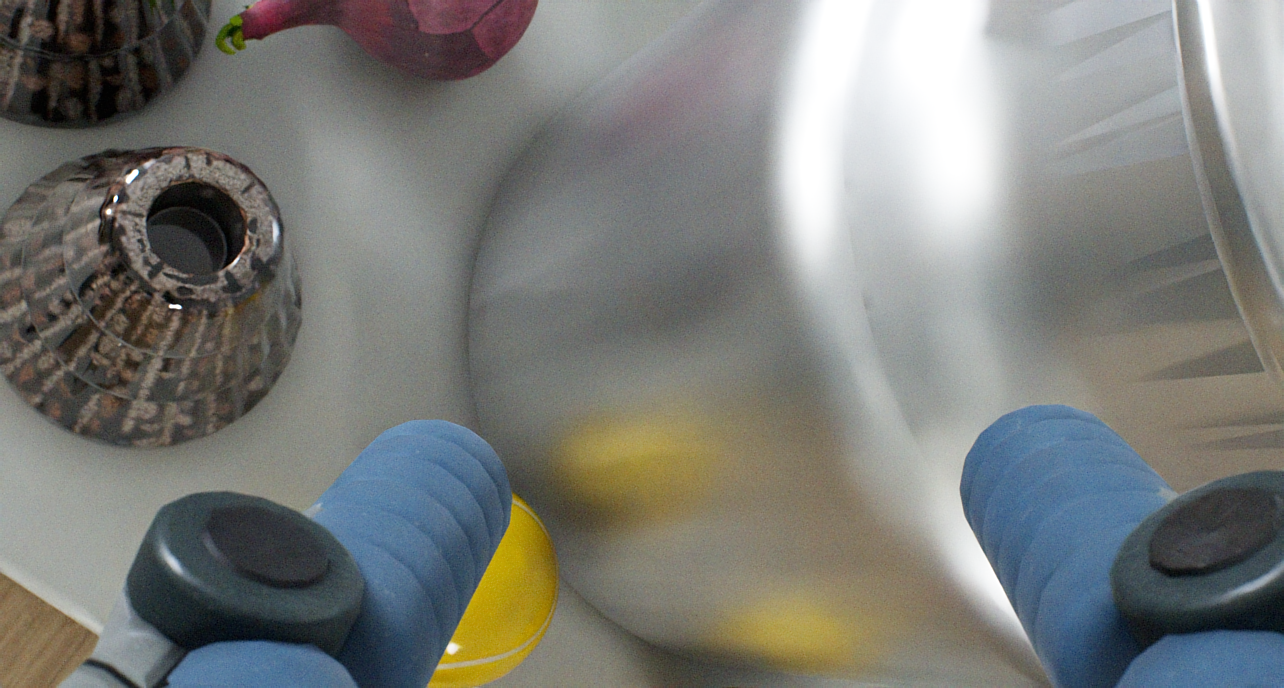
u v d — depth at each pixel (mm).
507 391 399
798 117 267
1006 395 249
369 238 424
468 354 433
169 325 308
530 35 465
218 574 80
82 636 1030
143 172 303
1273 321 189
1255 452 218
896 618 290
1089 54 228
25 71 360
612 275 333
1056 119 233
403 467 110
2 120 378
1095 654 85
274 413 400
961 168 250
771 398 278
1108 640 84
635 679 440
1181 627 76
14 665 1004
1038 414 115
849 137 261
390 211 429
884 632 301
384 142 432
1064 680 86
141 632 78
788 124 269
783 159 268
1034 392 246
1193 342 216
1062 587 89
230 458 391
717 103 298
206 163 310
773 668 398
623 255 328
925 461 256
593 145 367
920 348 254
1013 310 244
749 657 390
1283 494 80
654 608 392
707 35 325
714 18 330
